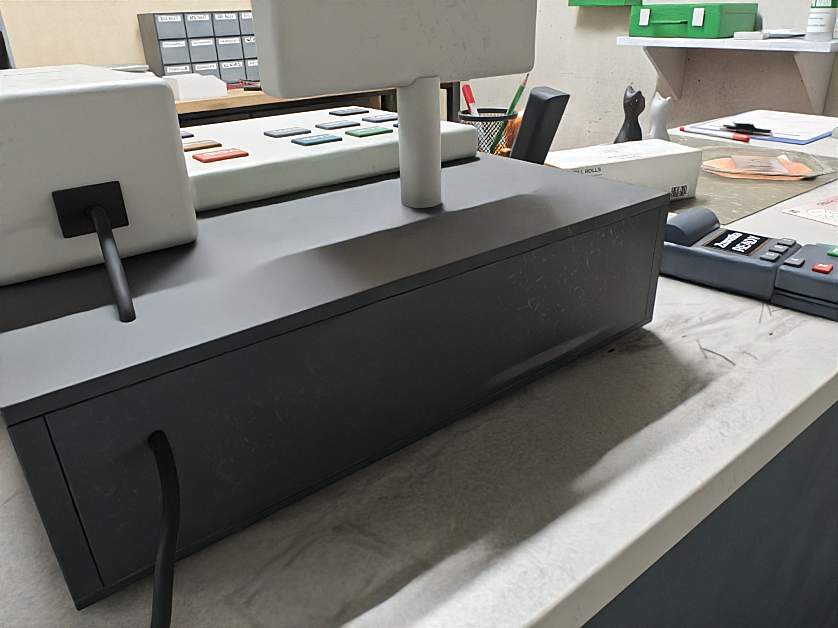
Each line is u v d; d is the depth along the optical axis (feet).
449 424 1.218
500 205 1.382
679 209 2.508
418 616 0.858
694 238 1.845
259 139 1.695
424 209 1.369
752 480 1.488
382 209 1.377
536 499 1.057
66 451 0.770
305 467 1.023
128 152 1.066
